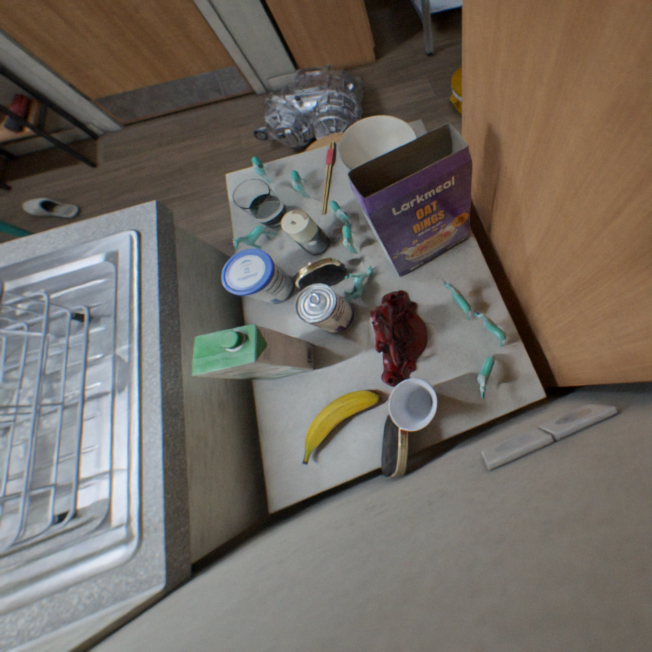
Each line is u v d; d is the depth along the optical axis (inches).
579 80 11.21
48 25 54.65
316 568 10.27
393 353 21.30
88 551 14.79
